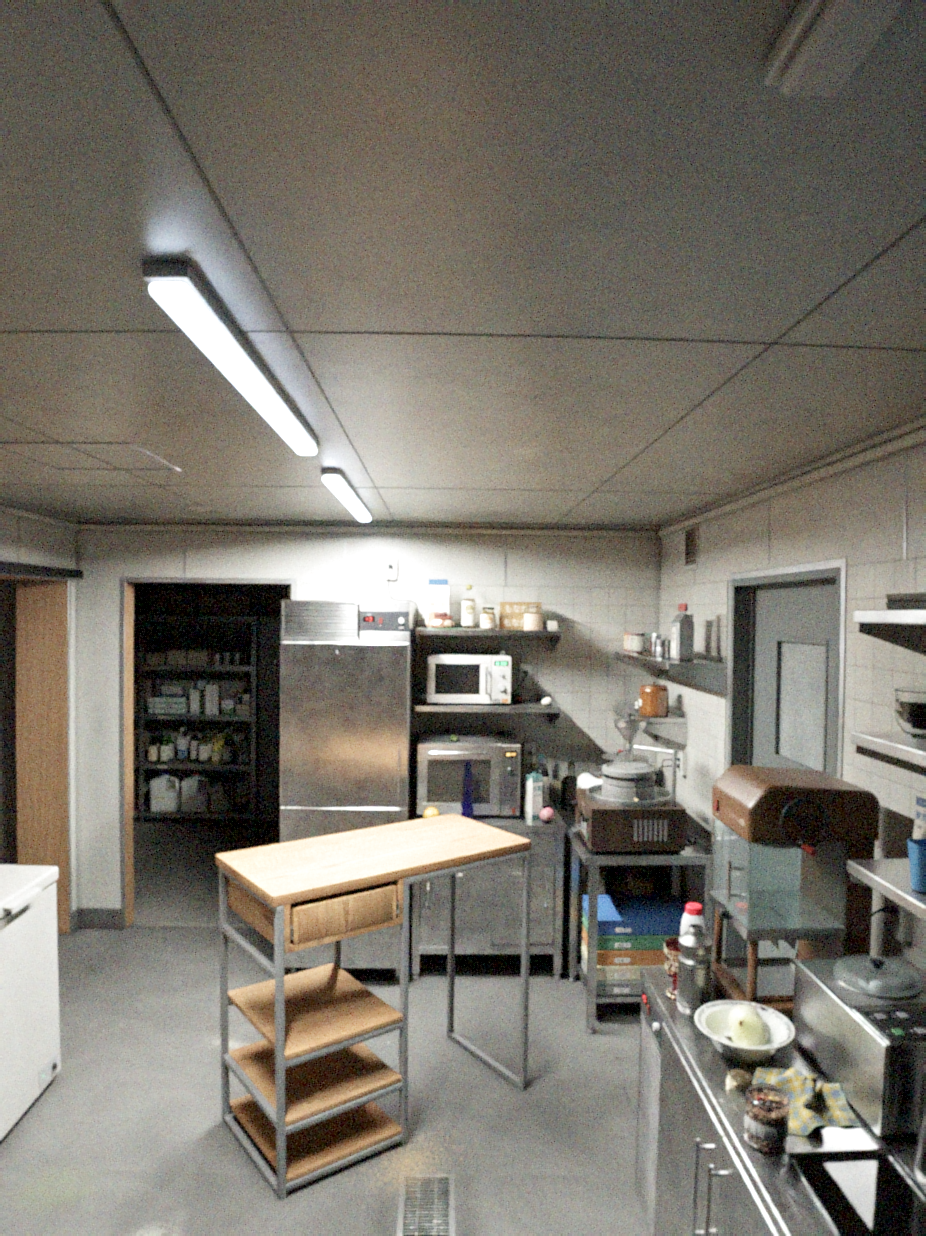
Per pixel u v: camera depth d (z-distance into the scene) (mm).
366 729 3797
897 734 1750
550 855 3902
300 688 3788
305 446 2258
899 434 2080
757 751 3277
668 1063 1987
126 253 1121
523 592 4488
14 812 4436
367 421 2137
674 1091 1928
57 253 1117
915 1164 1417
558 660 4496
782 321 1357
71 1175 2438
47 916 2890
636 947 3508
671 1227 1908
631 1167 2545
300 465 2790
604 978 3506
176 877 5366
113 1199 2342
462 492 3378
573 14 655
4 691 4428
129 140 841
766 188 928
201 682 6997
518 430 2222
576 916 3901
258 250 1116
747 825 1973
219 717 6704
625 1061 3189
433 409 2004
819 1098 1640
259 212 1006
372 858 2738
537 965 4097
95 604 4436
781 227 1023
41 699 4335
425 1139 2686
